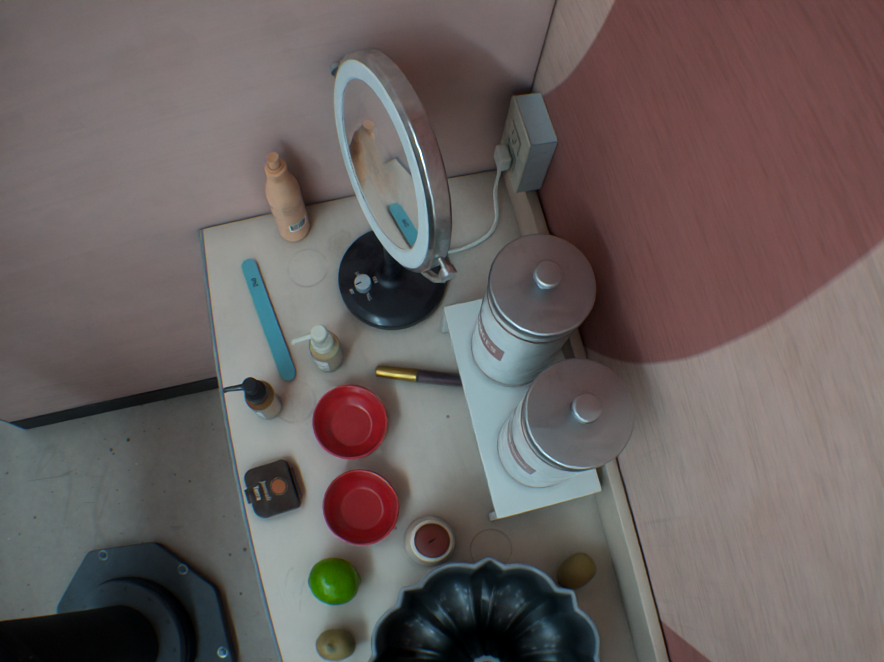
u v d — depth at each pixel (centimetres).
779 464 46.3
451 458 87.7
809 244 38.3
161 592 141.8
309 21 61.2
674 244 56.2
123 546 148.4
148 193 80.2
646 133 56.3
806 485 43.2
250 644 150.1
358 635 80.0
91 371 132.6
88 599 134.9
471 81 78.2
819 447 41.1
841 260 35.7
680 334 58.7
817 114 34.5
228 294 90.5
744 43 39.3
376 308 89.9
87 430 159.5
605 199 68.8
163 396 161.6
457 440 88.5
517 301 63.0
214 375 157.9
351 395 87.2
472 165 97.6
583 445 59.9
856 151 32.2
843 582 39.9
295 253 93.2
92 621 110.7
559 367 61.8
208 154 76.9
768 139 39.8
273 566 81.2
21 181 67.8
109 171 73.0
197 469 160.8
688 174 51.1
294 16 59.9
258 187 87.4
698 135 48.1
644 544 78.0
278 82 68.7
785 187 39.4
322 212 95.3
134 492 156.9
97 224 82.6
